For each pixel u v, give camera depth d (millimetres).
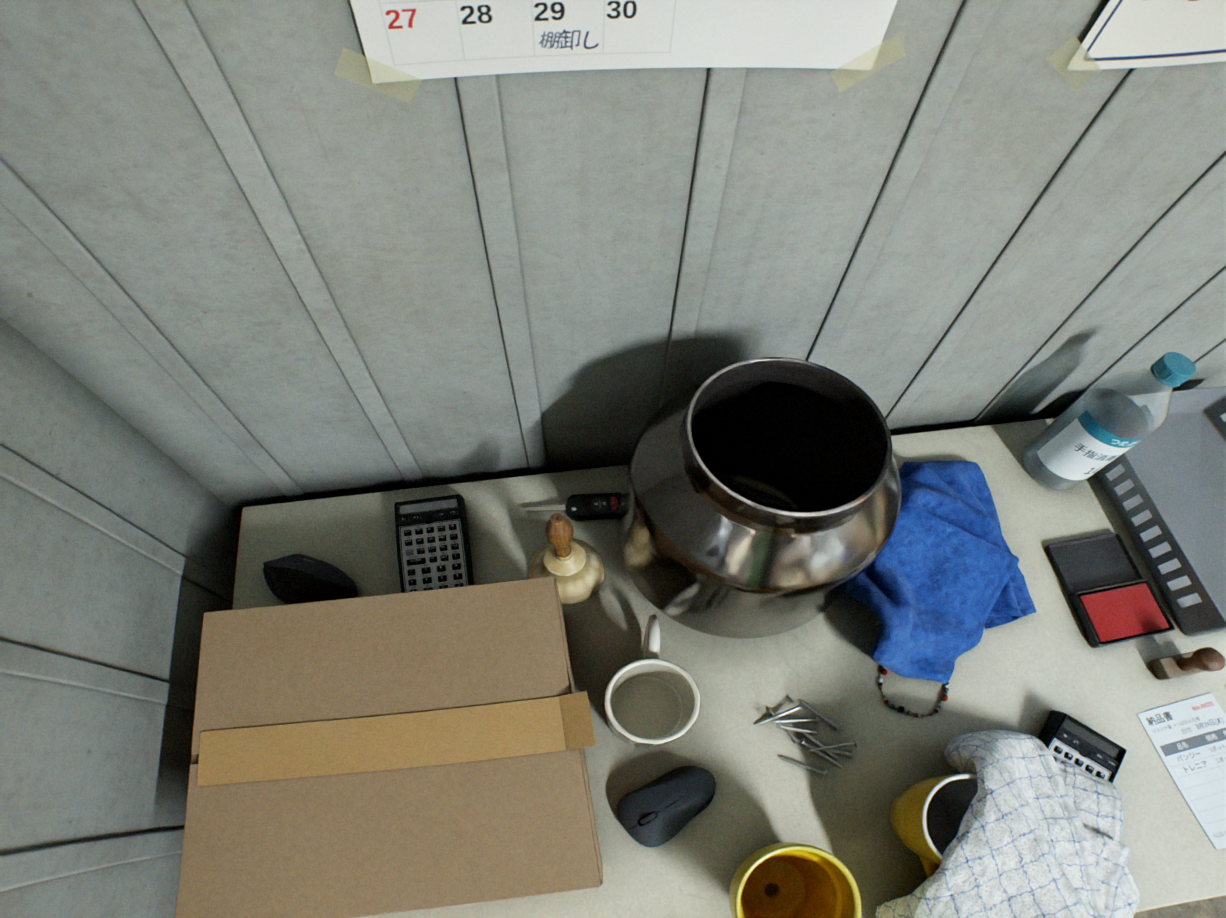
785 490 773
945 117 424
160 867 537
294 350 554
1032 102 418
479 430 723
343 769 493
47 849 425
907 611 653
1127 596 715
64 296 449
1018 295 628
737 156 439
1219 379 876
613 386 684
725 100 392
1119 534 763
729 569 512
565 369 644
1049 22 367
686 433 502
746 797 614
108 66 316
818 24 349
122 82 324
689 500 515
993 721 654
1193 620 689
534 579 584
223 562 760
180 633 641
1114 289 637
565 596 707
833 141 435
